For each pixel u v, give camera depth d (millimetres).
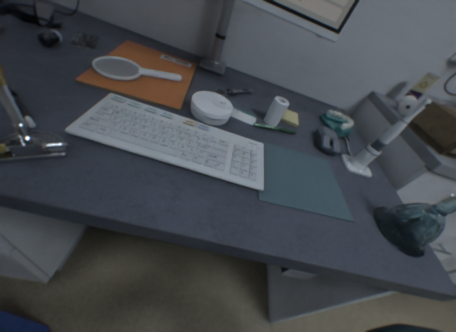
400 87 805
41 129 345
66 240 772
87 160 332
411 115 462
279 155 505
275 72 806
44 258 669
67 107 396
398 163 628
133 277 869
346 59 752
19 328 522
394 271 376
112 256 897
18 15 533
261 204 384
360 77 792
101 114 392
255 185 396
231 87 686
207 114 478
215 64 728
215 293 925
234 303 921
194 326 823
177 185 354
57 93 413
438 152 559
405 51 718
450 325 1191
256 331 876
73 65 493
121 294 819
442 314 1224
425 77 718
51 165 308
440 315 1215
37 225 590
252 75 822
